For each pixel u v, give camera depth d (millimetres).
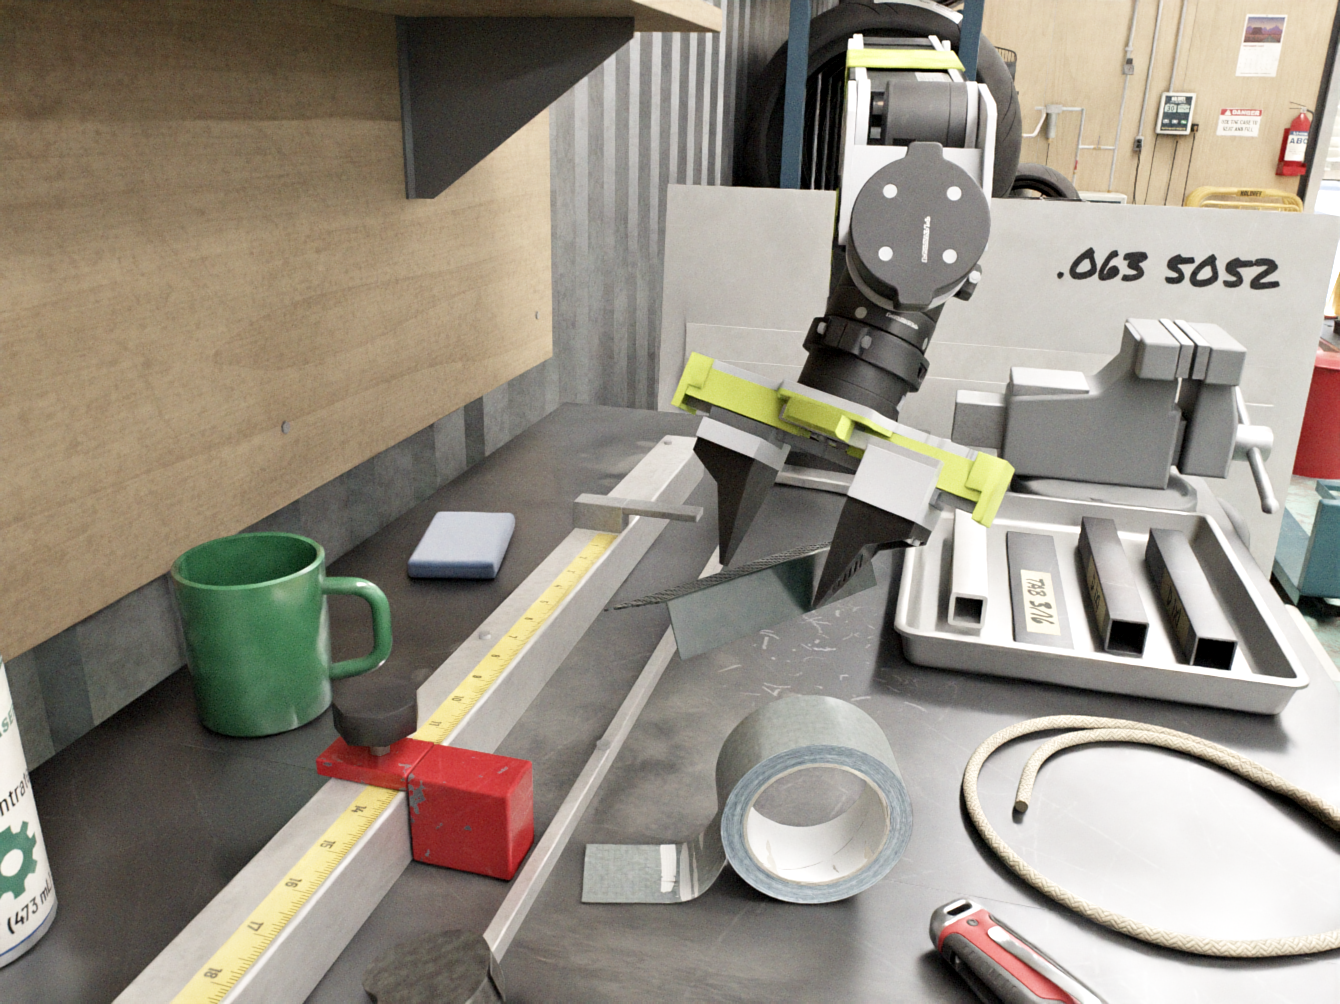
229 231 708
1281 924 477
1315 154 8025
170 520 685
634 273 1867
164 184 645
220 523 734
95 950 446
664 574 827
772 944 460
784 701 488
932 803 557
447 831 489
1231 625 754
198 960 390
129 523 649
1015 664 673
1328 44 7828
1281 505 1450
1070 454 980
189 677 661
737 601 521
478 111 898
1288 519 3347
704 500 987
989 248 1464
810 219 1516
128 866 496
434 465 1197
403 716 485
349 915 450
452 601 772
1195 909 486
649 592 795
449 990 388
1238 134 8174
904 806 465
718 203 1543
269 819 531
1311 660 718
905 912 480
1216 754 595
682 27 929
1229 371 901
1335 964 455
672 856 510
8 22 528
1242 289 1396
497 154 1099
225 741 595
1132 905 487
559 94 876
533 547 871
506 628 647
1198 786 577
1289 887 501
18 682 694
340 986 431
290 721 601
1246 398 1425
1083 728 630
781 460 590
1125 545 896
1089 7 8151
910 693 664
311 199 794
